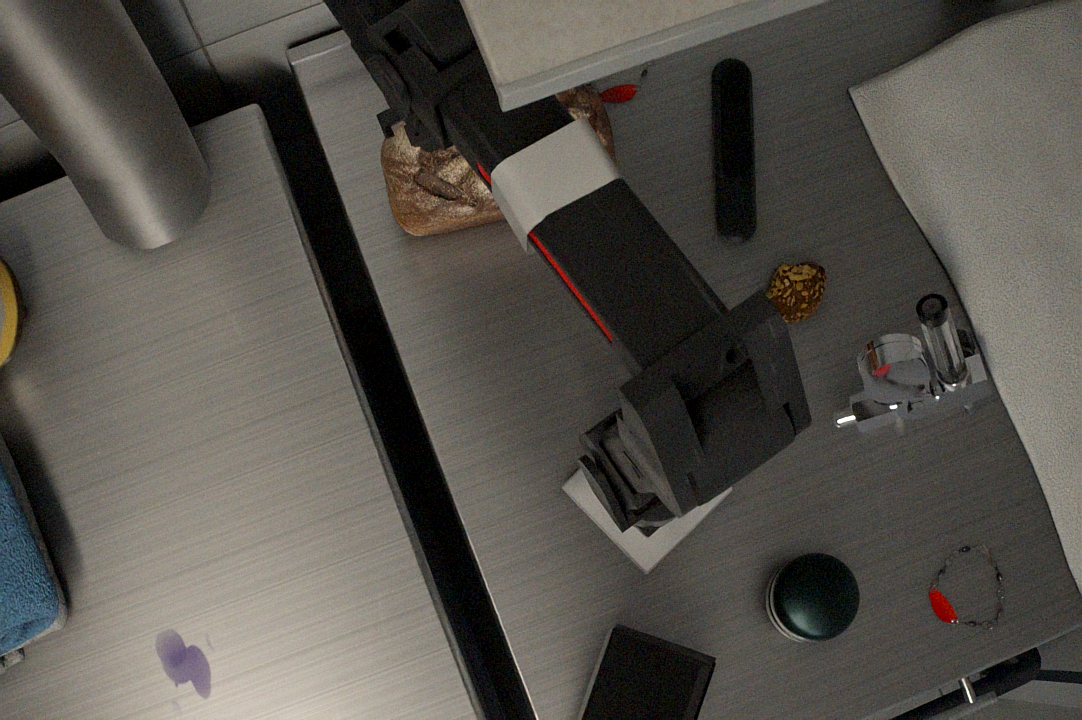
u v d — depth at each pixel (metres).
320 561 1.137
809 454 1.251
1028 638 1.232
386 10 0.919
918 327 1.266
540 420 1.254
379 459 1.148
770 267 1.272
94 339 1.159
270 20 1.191
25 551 1.056
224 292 1.164
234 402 1.153
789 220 1.277
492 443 1.251
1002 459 1.252
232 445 1.148
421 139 1.075
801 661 1.229
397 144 1.189
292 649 1.129
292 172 1.525
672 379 0.797
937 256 1.273
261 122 1.183
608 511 1.160
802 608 1.171
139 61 0.969
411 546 1.139
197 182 1.140
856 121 1.290
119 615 1.131
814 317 1.266
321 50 1.232
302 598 1.134
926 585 1.237
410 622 1.132
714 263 1.272
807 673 1.228
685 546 1.241
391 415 2.103
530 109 0.845
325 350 1.158
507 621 1.232
